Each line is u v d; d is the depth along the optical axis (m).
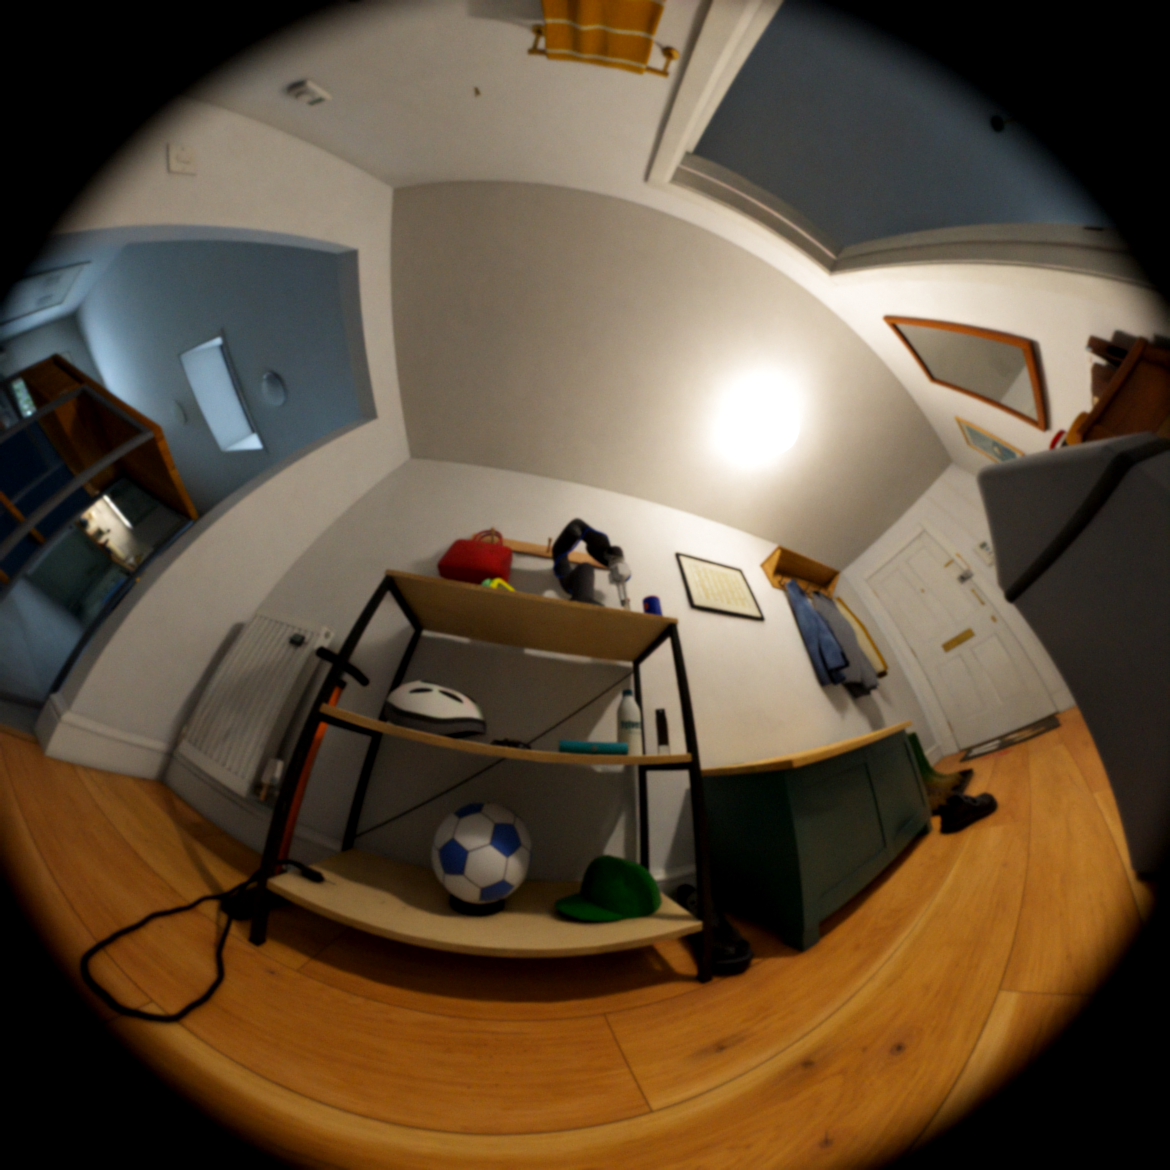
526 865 0.351
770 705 0.968
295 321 0.646
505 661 0.848
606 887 0.341
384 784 0.505
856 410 1.070
